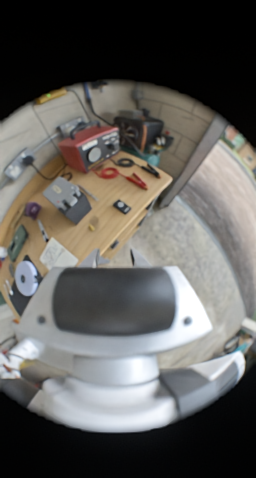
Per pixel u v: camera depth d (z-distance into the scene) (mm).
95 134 189
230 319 913
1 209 260
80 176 353
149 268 57
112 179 343
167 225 1118
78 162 275
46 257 327
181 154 426
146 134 260
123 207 319
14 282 331
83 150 222
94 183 345
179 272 80
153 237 1117
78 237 331
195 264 1066
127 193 334
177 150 415
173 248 1096
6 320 695
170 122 203
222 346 840
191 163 388
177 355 959
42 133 137
